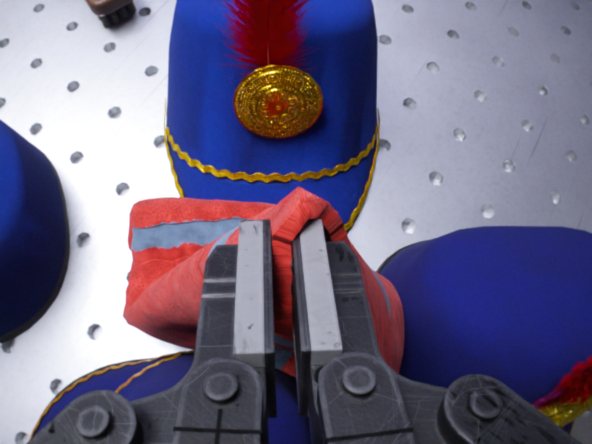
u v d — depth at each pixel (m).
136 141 0.371
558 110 0.410
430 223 0.367
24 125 0.370
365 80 0.301
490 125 0.398
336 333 0.076
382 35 0.421
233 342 0.075
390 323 0.202
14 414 0.302
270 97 0.273
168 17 0.411
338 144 0.323
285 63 0.263
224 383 0.066
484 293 0.234
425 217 0.368
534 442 0.059
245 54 0.255
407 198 0.372
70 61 0.391
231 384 0.066
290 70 0.263
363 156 0.353
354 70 0.286
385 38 0.424
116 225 0.350
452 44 0.423
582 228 0.375
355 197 0.355
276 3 0.228
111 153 0.367
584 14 0.455
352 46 0.273
